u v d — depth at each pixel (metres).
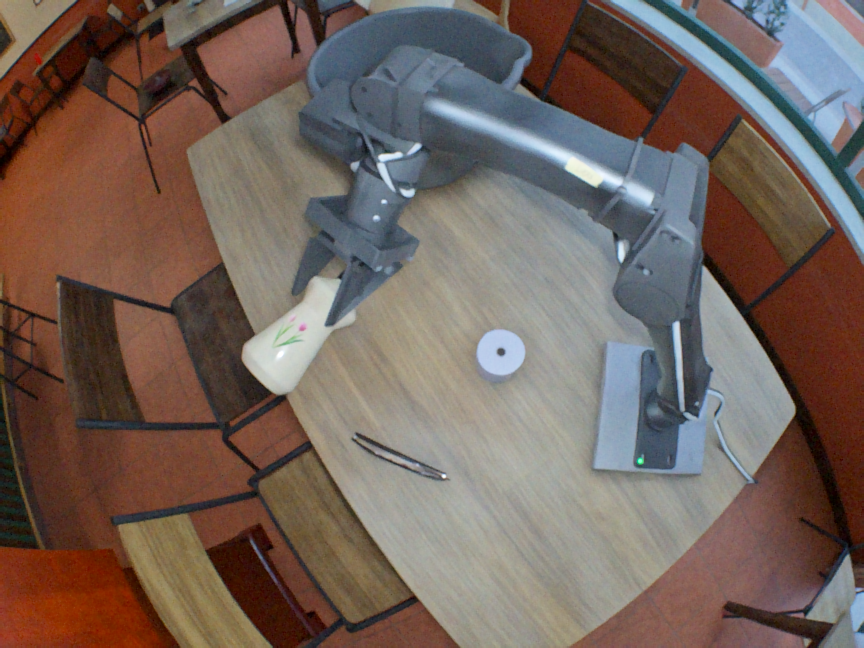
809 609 0.566
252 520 1.217
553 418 0.601
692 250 0.219
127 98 2.176
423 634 1.068
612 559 0.515
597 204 0.260
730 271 1.340
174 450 1.301
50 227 1.772
